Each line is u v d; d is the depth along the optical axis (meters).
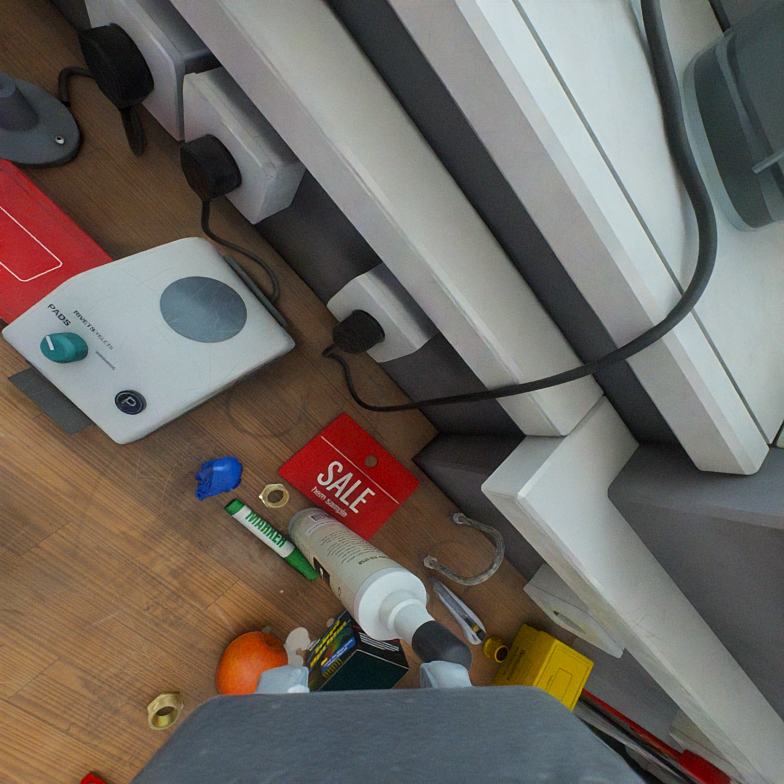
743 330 0.216
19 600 0.332
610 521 0.271
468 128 0.203
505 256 0.242
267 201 0.313
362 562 0.276
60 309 0.268
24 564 0.335
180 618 0.383
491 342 0.237
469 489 0.452
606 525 0.269
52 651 0.340
